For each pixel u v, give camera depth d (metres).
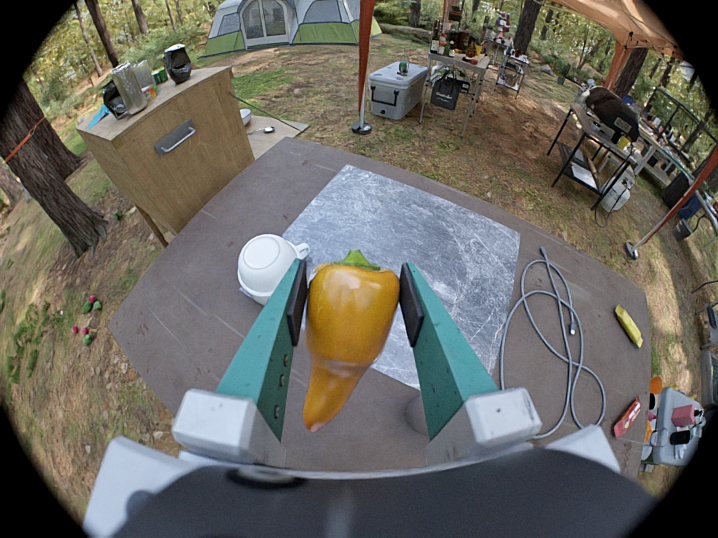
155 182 0.522
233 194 0.581
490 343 0.389
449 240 0.504
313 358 0.095
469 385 0.050
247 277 0.374
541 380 0.346
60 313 1.169
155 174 0.511
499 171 2.015
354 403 0.343
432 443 0.057
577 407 0.309
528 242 0.508
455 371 0.054
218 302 0.426
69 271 1.398
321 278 0.088
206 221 0.534
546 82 4.690
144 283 0.441
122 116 0.422
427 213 0.543
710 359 0.734
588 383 0.330
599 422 0.279
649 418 0.467
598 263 0.479
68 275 1.375
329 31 4.790
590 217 1.773
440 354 0.063
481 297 0.436
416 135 2.266
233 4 4.540
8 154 0.519
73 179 2.317
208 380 0.349
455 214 0.544
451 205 0.559
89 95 6.756
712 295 1.218
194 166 0.622
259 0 4.106
